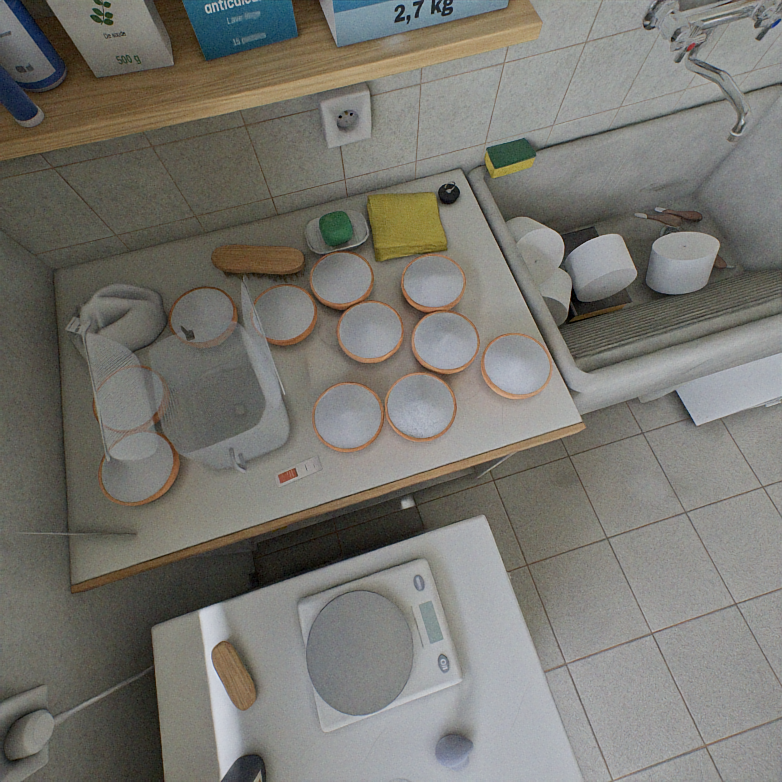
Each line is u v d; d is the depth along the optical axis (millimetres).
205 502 681
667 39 714
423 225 838
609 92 851
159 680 619
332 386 699
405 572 633
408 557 667
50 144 455
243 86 466
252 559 1456
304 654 626
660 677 1335
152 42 455
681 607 1398
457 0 480
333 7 450
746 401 1350
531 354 702
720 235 1175
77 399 742
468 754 565
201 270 828
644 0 706
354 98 662
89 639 655
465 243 840
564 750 585
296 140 737
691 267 1000
